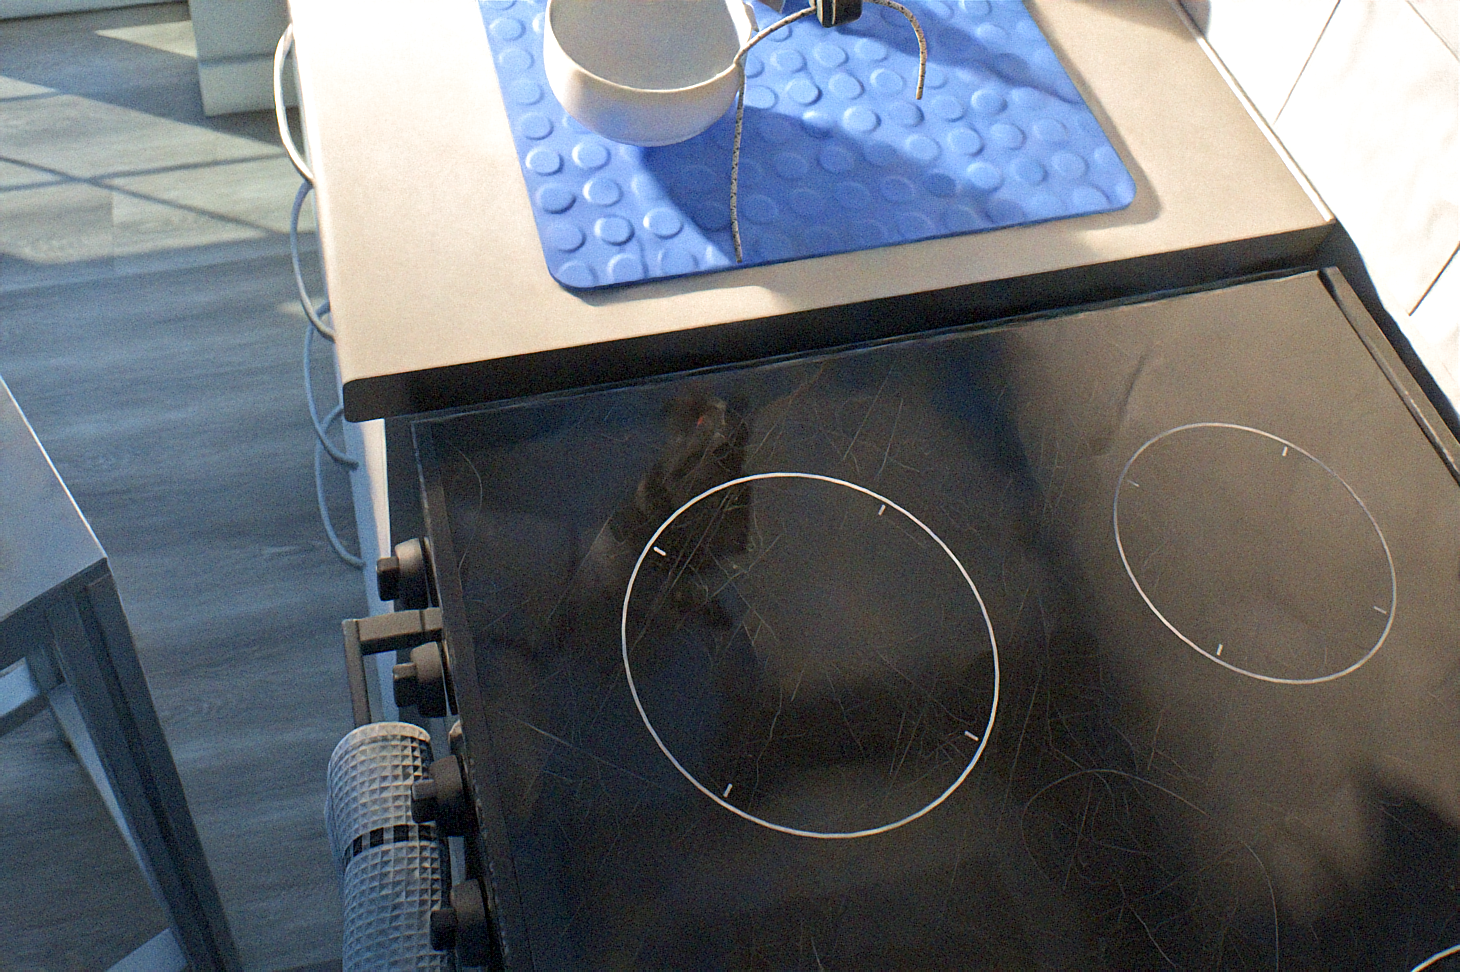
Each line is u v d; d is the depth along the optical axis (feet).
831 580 2.451
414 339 2.695
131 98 7.131
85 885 4.664
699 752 2.240
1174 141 3.135
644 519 2.516
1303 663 2.373
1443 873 2.139
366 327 2.709
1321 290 2.928
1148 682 2.344
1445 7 2.643
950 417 2.686
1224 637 2.402
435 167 2.989
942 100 3.171
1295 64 3.065
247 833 4.810
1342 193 2.964
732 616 2.399
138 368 6.066
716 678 2.324
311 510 5.657
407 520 2.986
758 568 2.461
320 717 5.098
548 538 2.483
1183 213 2.993
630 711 2.281
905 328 2.897
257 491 5.702
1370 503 2.589
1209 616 2.428
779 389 2.713
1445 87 2.663
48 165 6.808
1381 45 2.813
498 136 3.057
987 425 2.677
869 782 2.218
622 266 2.818
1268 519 2.560
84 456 5.767
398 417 2.732
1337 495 2.599
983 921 2.080
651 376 2.819
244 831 4.814
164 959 4.133
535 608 2.394
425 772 2.723
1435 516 2.574
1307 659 2.378
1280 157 3.116
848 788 2.210
